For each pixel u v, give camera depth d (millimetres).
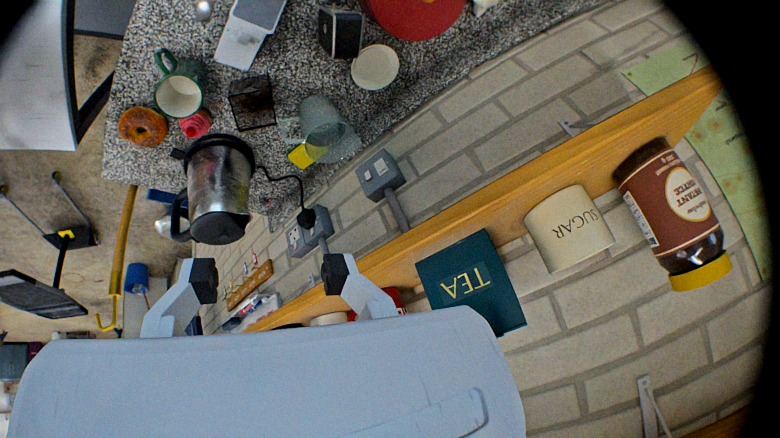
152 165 395
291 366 67
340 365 71
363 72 361
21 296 624
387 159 430
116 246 364
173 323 70
